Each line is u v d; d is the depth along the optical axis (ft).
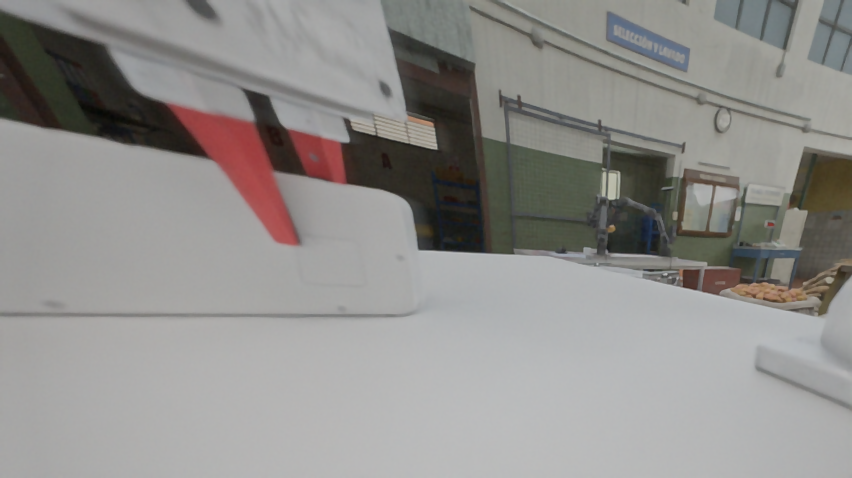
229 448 0.286
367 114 0.655
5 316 0.561
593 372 0.445
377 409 0.336
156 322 0.561
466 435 0.297
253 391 0.368
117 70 15.022
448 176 20.966
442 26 9.593
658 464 0.273
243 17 0.438
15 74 8.246
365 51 0.574
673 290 1.259
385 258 0.625
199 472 0.263
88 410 0.341
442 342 0.530
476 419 0.322
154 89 0.463
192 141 17.399
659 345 0.579
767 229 19.267
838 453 0.312
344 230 0.600
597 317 0.757
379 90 0.599
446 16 9.592
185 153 16.818
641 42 12.982
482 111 11.156
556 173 12.535
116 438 0.303
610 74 12.758
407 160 20.913
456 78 10.472
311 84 0.500
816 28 17.149
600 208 7.685
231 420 0.321
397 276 0.638
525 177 12.064
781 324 0.797
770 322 0.811
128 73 0.460
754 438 0.320
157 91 0.464
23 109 8.139
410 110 20.468
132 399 0.357
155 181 0.544
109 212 0.546
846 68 18.822
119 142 13.186
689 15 13.662
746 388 0.428
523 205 12.448
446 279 1.160
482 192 11.416
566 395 0.377
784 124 17.550
